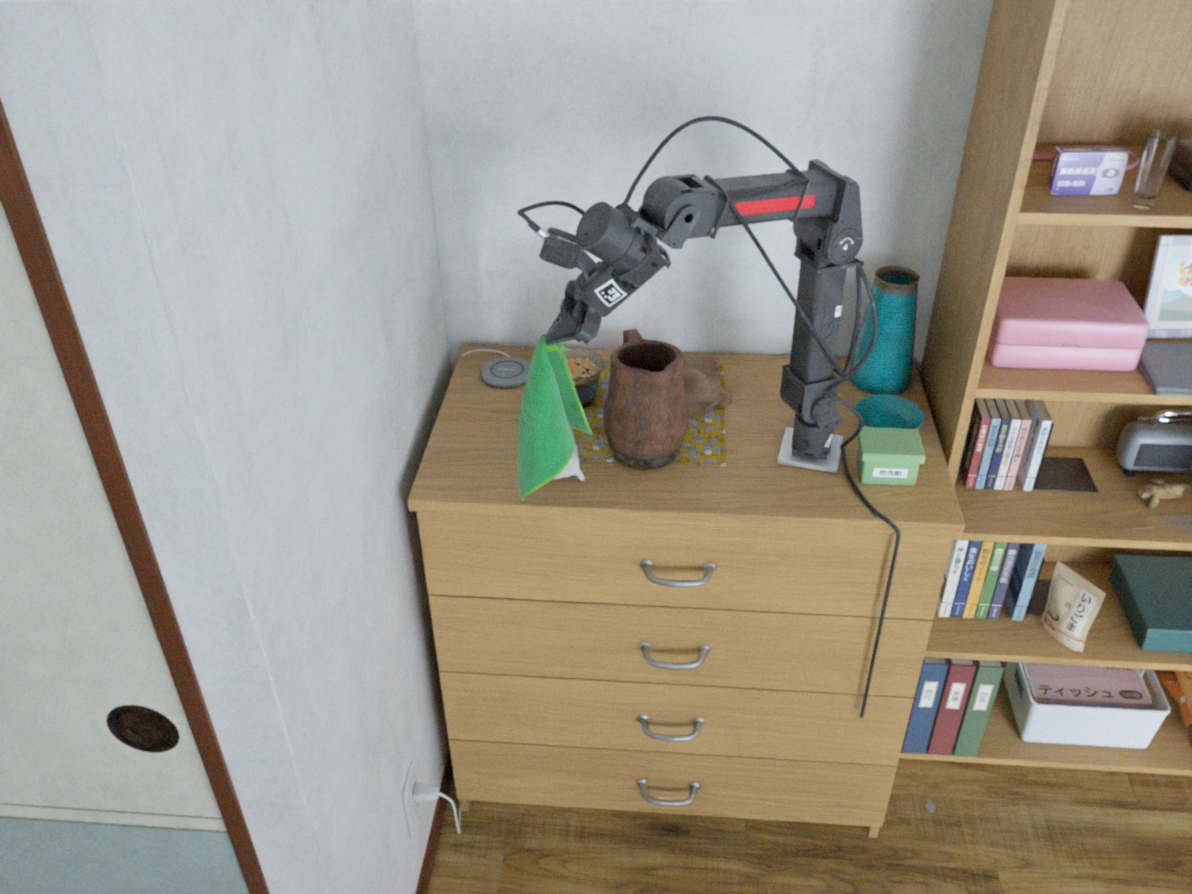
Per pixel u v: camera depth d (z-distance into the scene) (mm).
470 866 1994
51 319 895
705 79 1656
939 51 1603
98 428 960
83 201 835
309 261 1221
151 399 944
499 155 1756
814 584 1639
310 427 1247
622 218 1283
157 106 857
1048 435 1806
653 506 1579
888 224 1770
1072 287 1691
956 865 1984
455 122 1729
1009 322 1611
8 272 903
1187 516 1806
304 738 1270
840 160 1713
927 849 2012
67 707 1245
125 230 847
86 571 1108
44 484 1041
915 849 2012
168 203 882
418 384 1761
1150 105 1603
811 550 1600
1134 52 1561
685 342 1935
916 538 1569
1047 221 1450
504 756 1949
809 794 1941
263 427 1105
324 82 1248
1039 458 1826
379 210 1495
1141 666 1925
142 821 1370
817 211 1392
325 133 1258
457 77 1686
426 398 1822
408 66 1618
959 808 2083
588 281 1359
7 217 842
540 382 1455
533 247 1848
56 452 1016
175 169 891
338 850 1423
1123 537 1766
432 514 1620
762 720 1833
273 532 1144
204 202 948
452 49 1661
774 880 1964
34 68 775
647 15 1607
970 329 1598
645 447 1609
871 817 1966
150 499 1014
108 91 784
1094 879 1959
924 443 1699
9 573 1119
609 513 1579
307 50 1188
